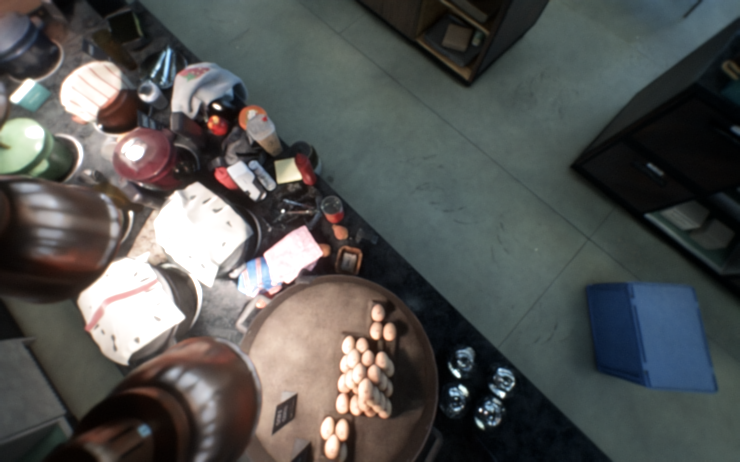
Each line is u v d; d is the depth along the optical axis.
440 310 0.979
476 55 2.179
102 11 1.551
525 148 2.139
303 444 0.830
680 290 1.556
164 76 1.197
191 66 1.217
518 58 2.353
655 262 1.913
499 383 0.880
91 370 1.761
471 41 2.208
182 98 1.096
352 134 2.178
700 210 1.774
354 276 0.913
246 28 2.451
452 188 2.059
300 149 1.804
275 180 1.107
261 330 0.915
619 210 2.009
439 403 0.858
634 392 1.713
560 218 1.996
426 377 0.878
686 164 1.482
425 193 2.050
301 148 1.807
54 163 1.064
